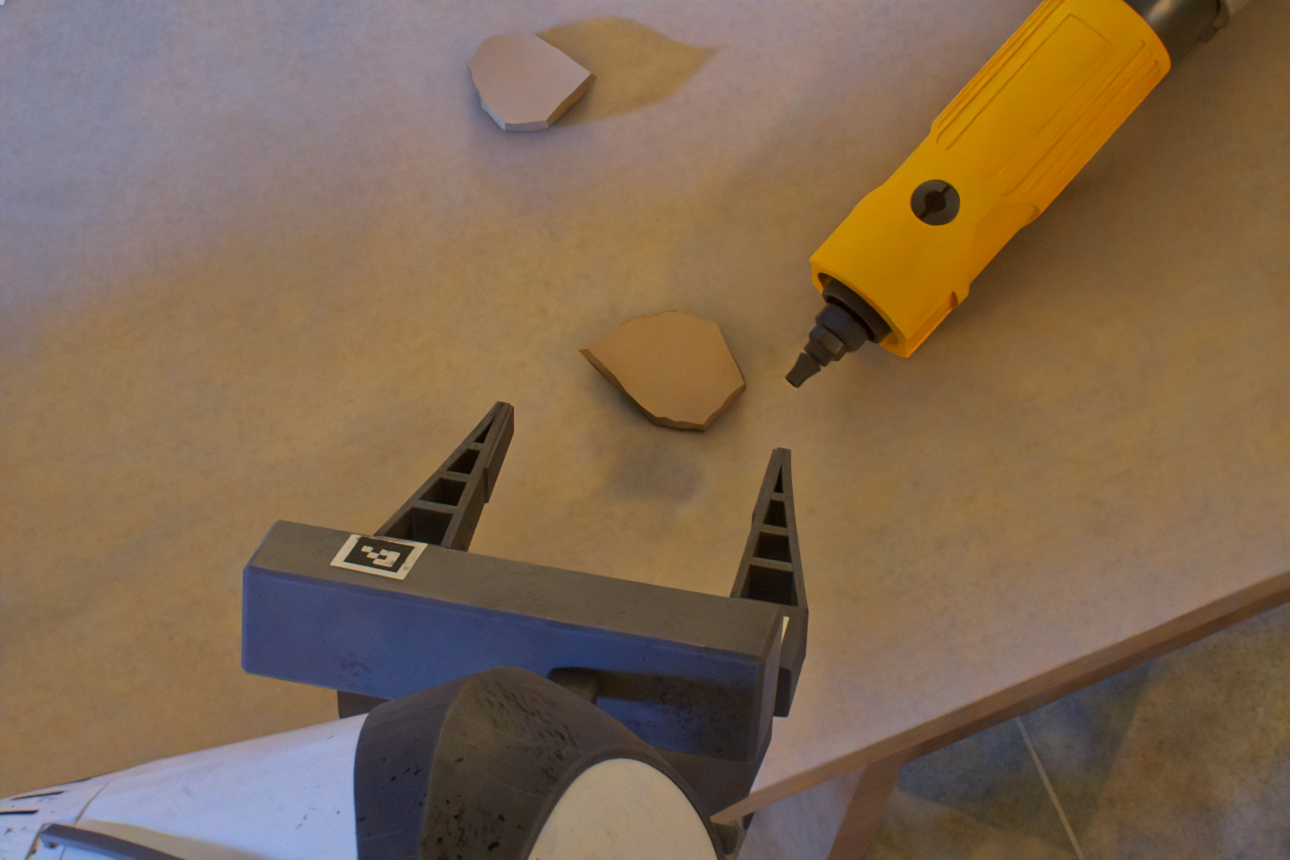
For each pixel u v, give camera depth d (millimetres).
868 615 956
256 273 1001
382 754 645
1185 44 974
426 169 1010
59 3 1035
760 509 922
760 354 984
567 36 1022
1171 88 1005
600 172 1006
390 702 671
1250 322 979
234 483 979
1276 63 1006
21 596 971
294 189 1010
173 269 1003
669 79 1015
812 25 1019
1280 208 991
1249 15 1012
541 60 1012
